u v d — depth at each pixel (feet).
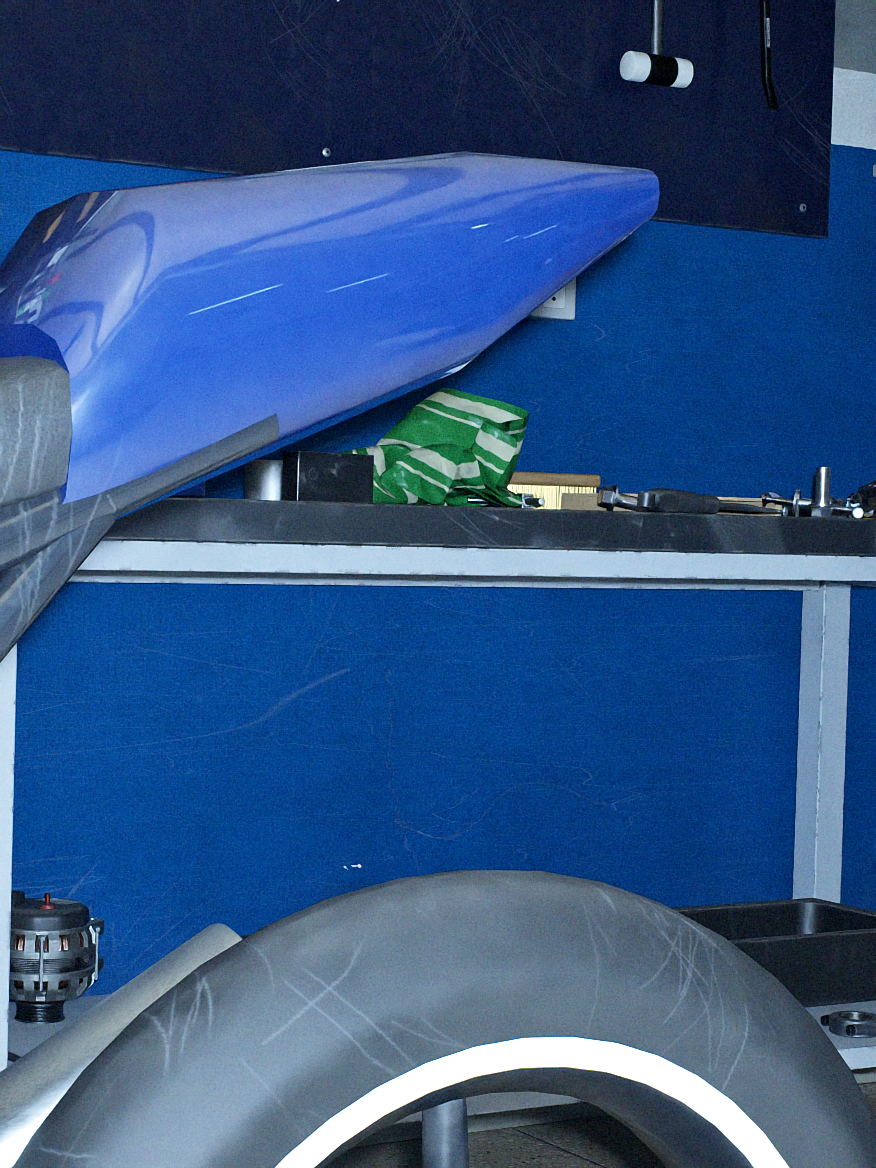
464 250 3.786
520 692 10.843
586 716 11.032
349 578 10.052
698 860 11.394
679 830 11.329
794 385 11.575
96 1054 4.306
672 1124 4.262
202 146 9.867
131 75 9.695
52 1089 4.269
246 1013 3.798
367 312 3.668
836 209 11.664
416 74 10.368
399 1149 10.437
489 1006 3.955
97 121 9.628
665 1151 4.367
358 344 3.667
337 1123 3.850
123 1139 3.696
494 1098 8.228
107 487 3.447
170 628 9.949
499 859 10.821
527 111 10.664
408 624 10.530
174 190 3.598
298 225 3.605
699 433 11.296
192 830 10.037
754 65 11.297
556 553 8.051
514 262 3.862
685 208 11.126
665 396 11.187
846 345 11.729
